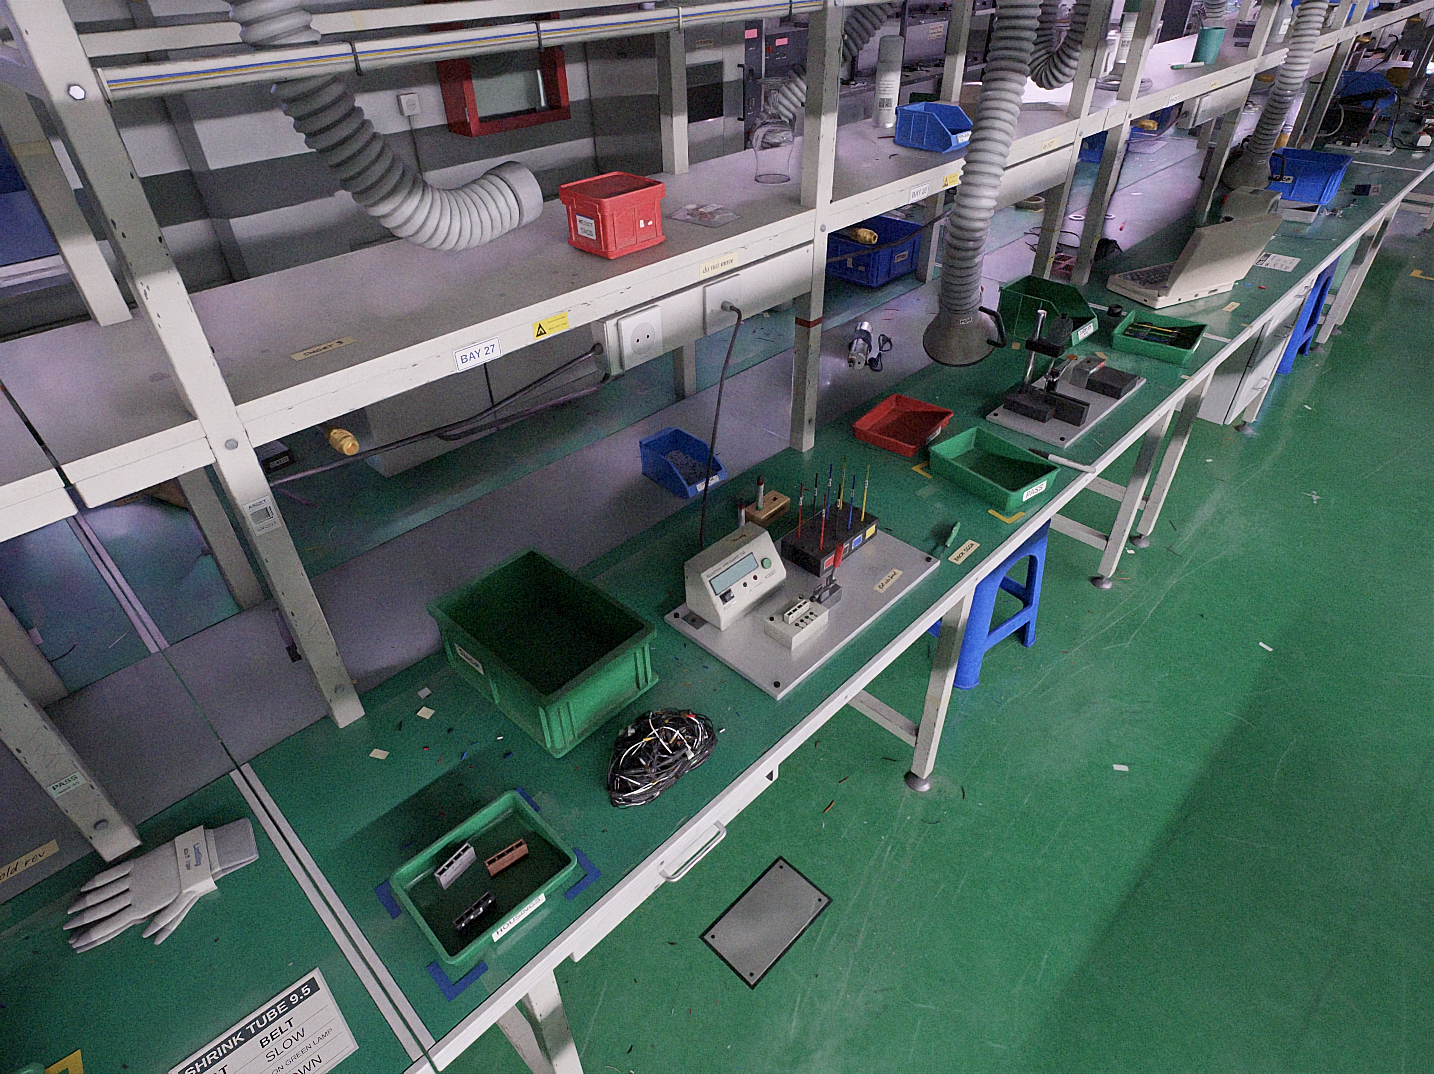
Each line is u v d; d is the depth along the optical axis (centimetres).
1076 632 244.0
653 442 167.9
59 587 144.7
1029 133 191.3
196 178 335.3
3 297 309.4
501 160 430.7
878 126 199.3
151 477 86.3
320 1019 86.6
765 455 176.0
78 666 129.0
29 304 317.0
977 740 212.9
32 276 323.3
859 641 130.4
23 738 87.9
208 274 356.1
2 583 145.8
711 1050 155.8
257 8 89.2
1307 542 276.5
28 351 102.1
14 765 114.0
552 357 188.4
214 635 134.3
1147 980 164.6
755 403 194.8
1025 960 168.1
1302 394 359.9
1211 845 188.0
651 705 120.6
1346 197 321.9
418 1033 85.5
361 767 112.6
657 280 125.9
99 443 83.5
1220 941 170.5
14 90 92.8
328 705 115.3
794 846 189.6
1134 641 240.6
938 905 177.8
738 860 187.1
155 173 327.9
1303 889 179.2
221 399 87.8
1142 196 328.4
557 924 94.5
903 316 235.2
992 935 172.4
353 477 171.7
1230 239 223.0
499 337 109.8
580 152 462.6
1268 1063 152.4
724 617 129.7
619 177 130.3
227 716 120.4
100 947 93.3
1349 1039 155.4
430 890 97.7
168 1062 83.7
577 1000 163.5
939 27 638.2
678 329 133.2
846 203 151.2
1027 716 219.0
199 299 115.3
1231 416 294.2
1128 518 242.8
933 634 228.2
